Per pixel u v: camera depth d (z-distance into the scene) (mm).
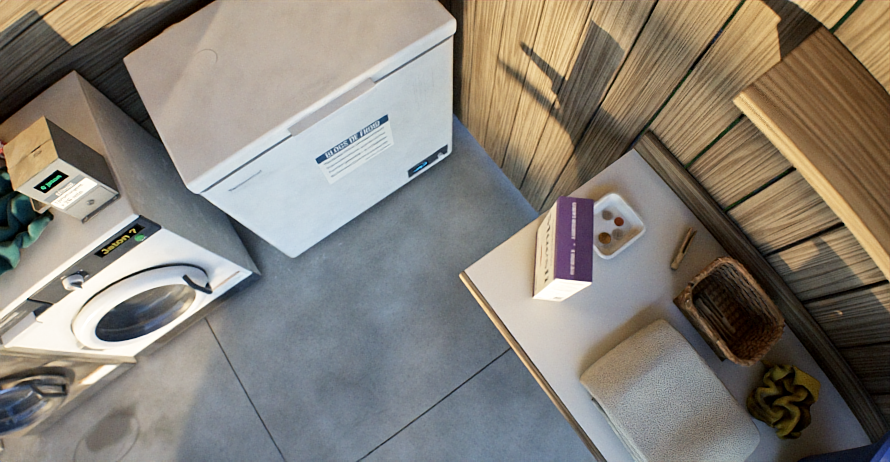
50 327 1216
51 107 1197
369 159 1595
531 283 969
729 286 921
